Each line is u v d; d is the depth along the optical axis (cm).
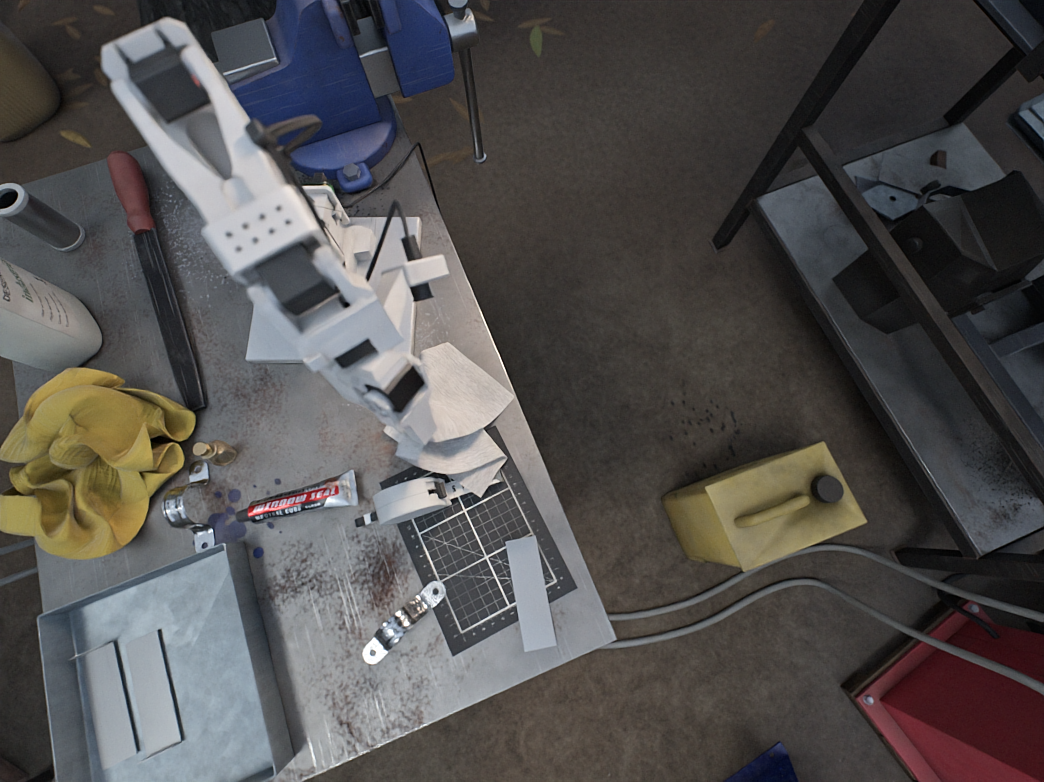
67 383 43.2
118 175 51.0
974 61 161.4
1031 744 77.1
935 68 160.7
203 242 52.2
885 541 120.0
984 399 83.5
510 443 46.1
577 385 131.4
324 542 43.7
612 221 145.4
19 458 40.7
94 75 161.8
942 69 160.5
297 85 46.4
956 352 85.1
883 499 122.8
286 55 44.5
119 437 43.8
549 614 41.6
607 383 131.5
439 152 152.6
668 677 112.1
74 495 41.7
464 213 146.4
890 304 101.2
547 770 107.2
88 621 41.9
